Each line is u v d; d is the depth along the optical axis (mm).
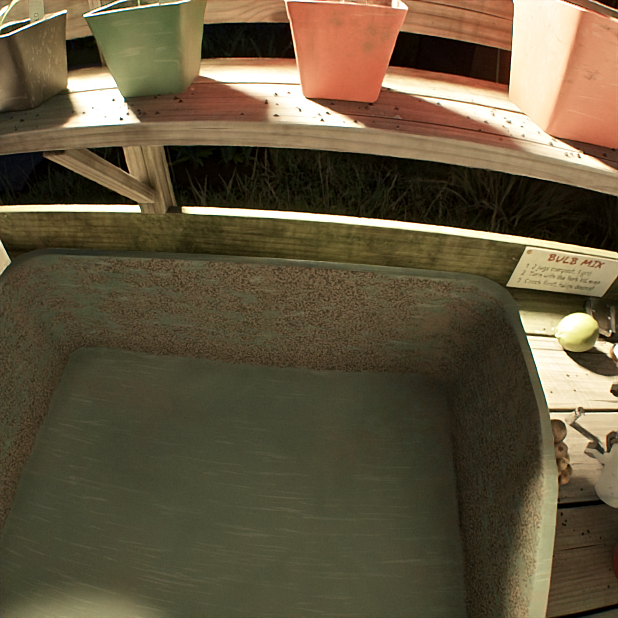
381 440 448
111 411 459
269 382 497
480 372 409
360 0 283
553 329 569
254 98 300
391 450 440
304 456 434
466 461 402
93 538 356
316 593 336
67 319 476
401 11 231
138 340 501
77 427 440
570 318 516
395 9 229
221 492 403
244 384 494
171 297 442
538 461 282
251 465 425
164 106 291
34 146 286
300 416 467
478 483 367
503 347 369
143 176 525
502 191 2055
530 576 255
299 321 454
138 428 446
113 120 276
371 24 241
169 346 504
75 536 354
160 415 460
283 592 336
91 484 395
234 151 2450
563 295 621
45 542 344
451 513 389
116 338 503
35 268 416
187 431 448
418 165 2436
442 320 437
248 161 2327
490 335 399
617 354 528
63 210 582
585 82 238
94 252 416
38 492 381
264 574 347
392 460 432
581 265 564
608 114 258
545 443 285
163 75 293
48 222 601
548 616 308
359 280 407
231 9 388
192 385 490
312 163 2477
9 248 657
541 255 560
